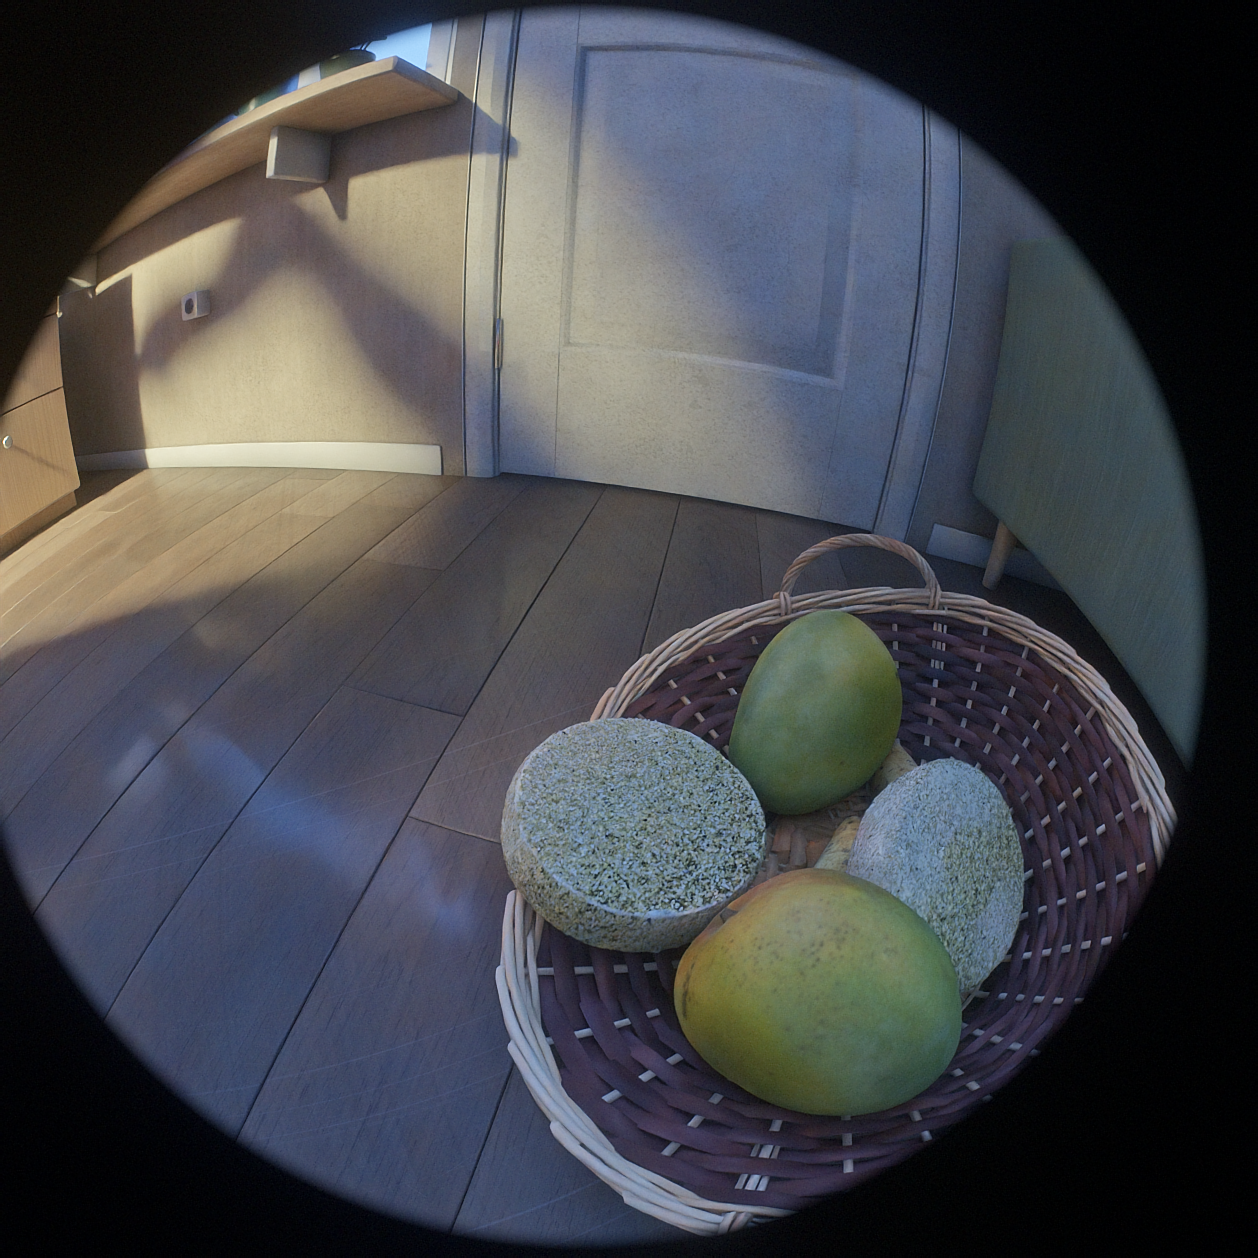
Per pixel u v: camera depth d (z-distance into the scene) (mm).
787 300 711
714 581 697
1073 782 272
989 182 456
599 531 803
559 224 717
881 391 743
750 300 727
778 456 853
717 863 284
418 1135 187
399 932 300
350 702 477
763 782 348
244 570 673
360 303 835
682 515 874
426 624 586
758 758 349
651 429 883
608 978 264
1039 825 285
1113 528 366
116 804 331
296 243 776
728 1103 191
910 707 440
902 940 166
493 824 381
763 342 760
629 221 697
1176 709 249
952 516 797
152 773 369
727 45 458
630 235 710
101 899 255
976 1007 226
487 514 840
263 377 954
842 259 651
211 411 1026
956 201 505
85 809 316
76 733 384
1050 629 657
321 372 927
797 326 730
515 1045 210
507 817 298
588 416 895
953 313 616
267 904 297
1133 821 194
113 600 594
